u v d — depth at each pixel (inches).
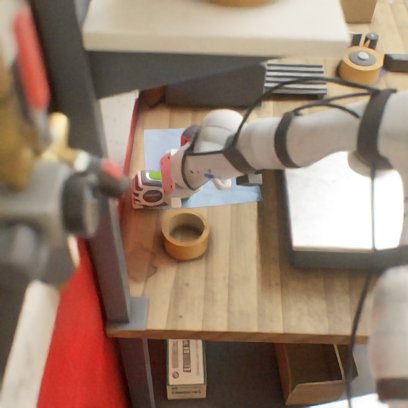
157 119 53.04
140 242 43.20
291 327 38.63
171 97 53.49
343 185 42.62
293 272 41.71
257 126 28.52
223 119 30.94
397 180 43.14
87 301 32.50
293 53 21.15
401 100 22.62
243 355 64.66
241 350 65.08
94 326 34.99
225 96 53.27
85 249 31.46
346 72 57.00
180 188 38.41
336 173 43.47
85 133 24.60
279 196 46.83
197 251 41.75
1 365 18.42
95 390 36.06
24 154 13.93
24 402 21.05
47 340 24.02
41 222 14.63
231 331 38.35
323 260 40.60
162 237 43.59
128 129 41.83
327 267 42.10
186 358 59.58
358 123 23.64
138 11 21.56
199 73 22.76
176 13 21.54
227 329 38.39
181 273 41.38
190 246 40.88
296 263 40.98
